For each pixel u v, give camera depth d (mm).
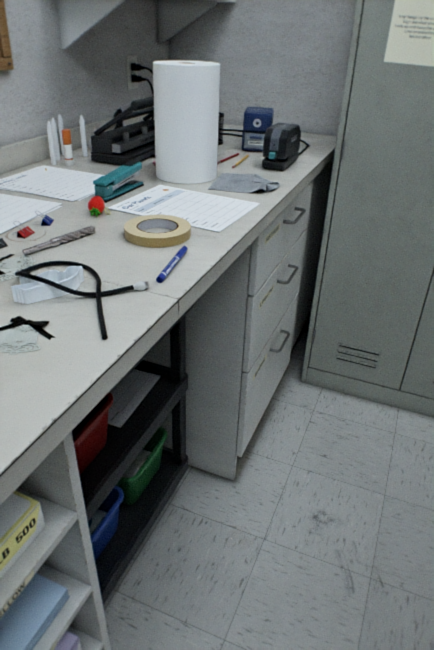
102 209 1061
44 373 595
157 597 1264
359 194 1602
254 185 1296
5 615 716
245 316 1279
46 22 1372
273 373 1712
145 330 685
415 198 1541
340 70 1808
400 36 1351
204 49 1958
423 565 1360
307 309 2218
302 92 1896
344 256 1723
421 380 1834
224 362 1378
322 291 1819
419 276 1653
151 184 1276
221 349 1360
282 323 1657
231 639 1181
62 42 1440
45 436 520
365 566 1355
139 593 1271
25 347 638
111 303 744
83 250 907
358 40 1397
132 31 1754
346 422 1851
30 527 633
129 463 1097
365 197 1600
